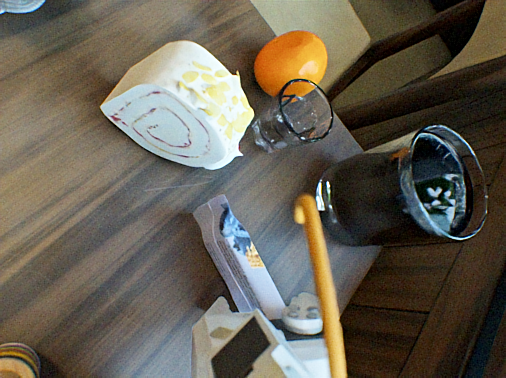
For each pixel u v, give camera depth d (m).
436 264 0.390
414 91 0.534
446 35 1.876
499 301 0.307
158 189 0.266
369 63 0.945
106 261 0.240
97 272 0.236
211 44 0.317
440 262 0.388
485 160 0.490
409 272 0.409
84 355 0.223
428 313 0.348
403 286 0.397
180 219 0.269
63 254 0.230
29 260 0.221
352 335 0.388
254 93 0.327
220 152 0.225
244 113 0.229
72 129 0.249
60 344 0.219
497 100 0.614
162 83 0.194
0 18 0.243
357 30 0.872
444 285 0.352
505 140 0.497
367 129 1.021
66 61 0.257
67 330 0.222
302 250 0.314
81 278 0.231
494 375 0.230
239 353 0.143
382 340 0.355
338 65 0.815
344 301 0.322
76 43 0.263
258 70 0.303
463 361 0.278
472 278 0.336
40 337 0.215
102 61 0.269
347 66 0.831
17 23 0.247
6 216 0.220
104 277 0.238
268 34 0.350
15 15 0.248
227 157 0.246
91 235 0.239
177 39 0.302
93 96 0.260
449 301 0.333
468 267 0.350
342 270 0.329
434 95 0.517
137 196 0.258
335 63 0.812
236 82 0.215
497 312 0.300
